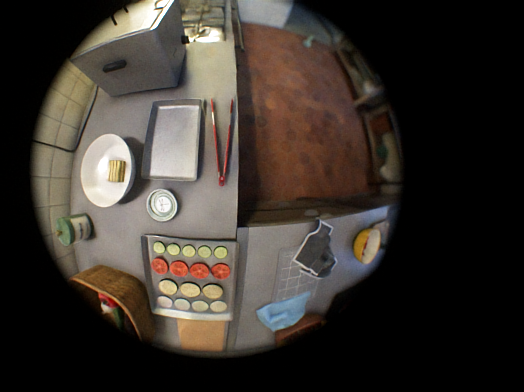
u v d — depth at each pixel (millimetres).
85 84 334
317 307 292
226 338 276
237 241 327
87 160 288
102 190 314
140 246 319
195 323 283
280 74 1414
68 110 290
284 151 1291
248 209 744
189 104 361
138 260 313
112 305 204
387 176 1065
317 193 1243
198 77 383
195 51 400
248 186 1241
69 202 320
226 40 462
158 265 304
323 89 1418
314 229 332
